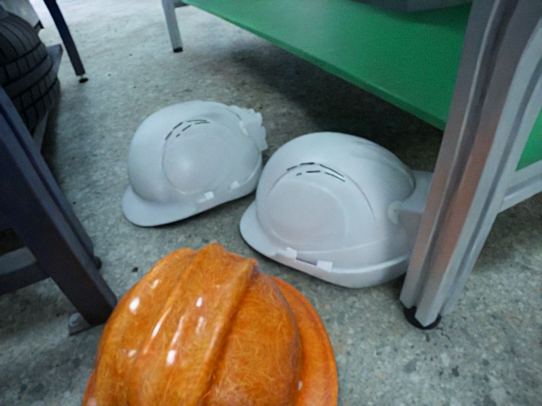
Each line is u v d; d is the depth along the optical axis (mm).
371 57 468
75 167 784
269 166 483
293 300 436
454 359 371
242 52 1367
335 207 417
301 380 342
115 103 1073
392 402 345
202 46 1504
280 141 785
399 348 390
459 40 510
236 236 557
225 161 584
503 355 366
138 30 1989
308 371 358
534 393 336
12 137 302
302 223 439
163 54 1470
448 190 287
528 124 230
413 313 400
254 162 638
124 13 2680
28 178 310
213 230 574
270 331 292
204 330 266
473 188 256
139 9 2742
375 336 404
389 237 421
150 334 253
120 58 1511
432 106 338
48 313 472
